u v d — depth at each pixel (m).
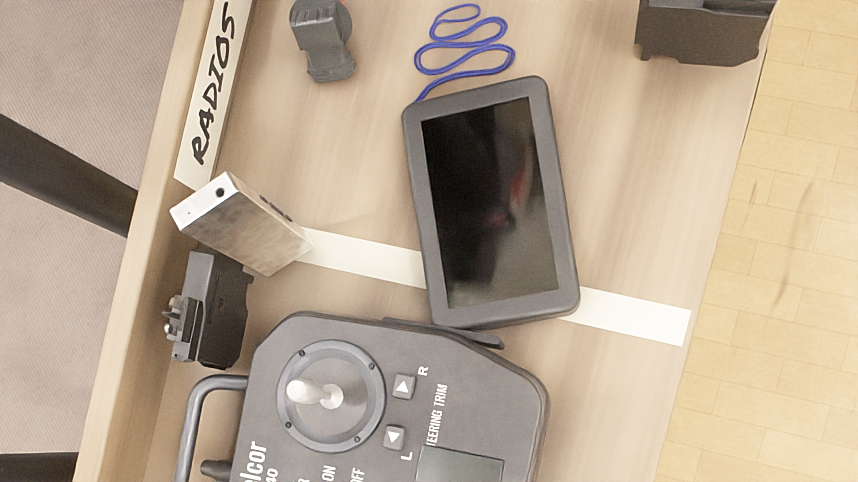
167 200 0.381
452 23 0.392
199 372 0.421
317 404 0.361
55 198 0.363
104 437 0.382
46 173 0.345
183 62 0.372
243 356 0.416
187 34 0.372
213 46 0.383
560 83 0.383
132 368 0.389
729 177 0.368
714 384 1.283
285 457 0.365
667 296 0.374
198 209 0.317
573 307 0.367
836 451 1.248
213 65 0.387
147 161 0.376
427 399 0.352
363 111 0.402
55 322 0.618
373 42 0.400
